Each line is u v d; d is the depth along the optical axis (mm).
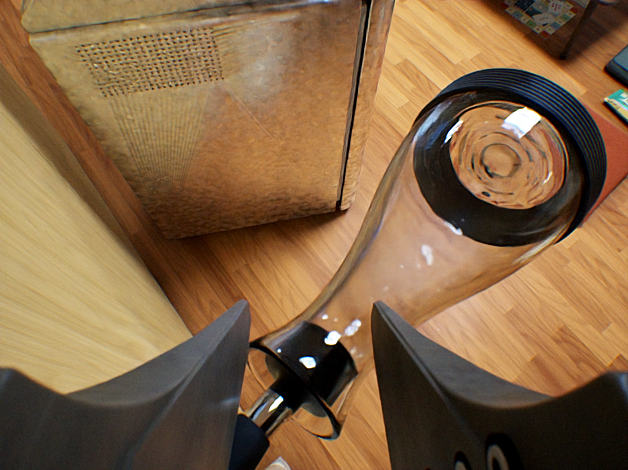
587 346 1425
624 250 1557
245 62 875
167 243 1548
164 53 834
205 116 993
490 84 199
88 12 731
